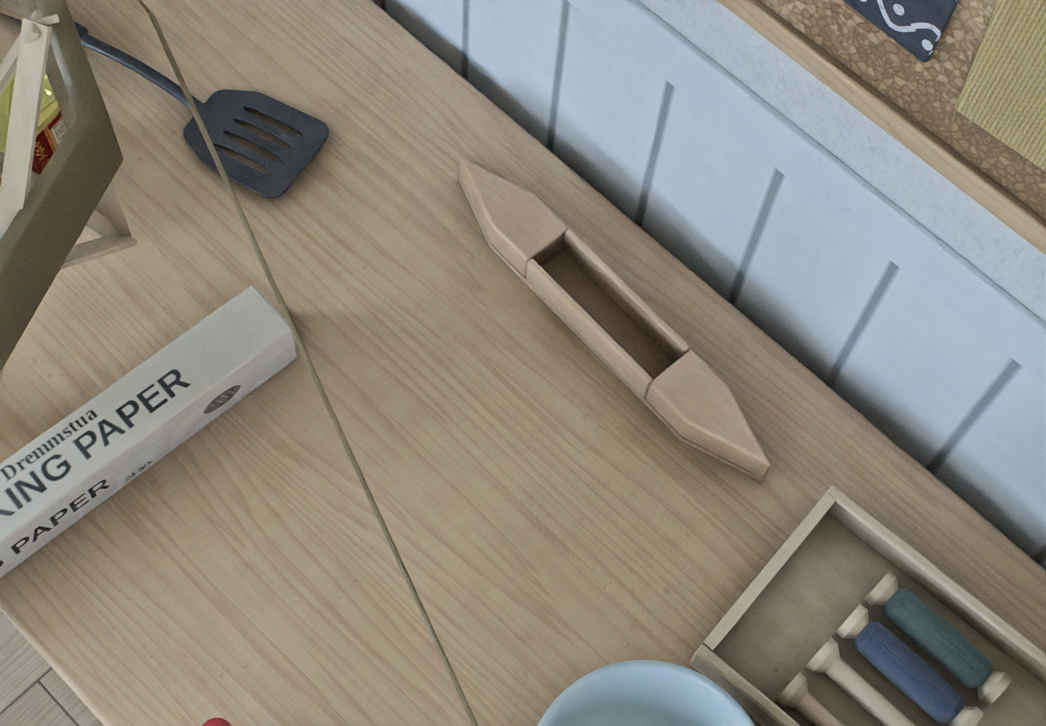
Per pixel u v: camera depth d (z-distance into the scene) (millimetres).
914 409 1030
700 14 909
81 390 1025
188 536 984
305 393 1031
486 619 969
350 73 1146
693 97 963
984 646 970
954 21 738
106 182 716
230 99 1127
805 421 1038
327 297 1064
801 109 898
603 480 1013
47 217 668
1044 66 708
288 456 1011
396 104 1136
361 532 991
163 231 1081
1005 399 942
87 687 940
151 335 1045
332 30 1163
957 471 1043
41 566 972
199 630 958
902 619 957
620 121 1063
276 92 1136
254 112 1127
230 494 998
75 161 678
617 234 1096
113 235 785
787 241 1007
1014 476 994
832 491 985
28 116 645
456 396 1035
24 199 661
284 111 1120
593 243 1092
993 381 939
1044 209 780
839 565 990
